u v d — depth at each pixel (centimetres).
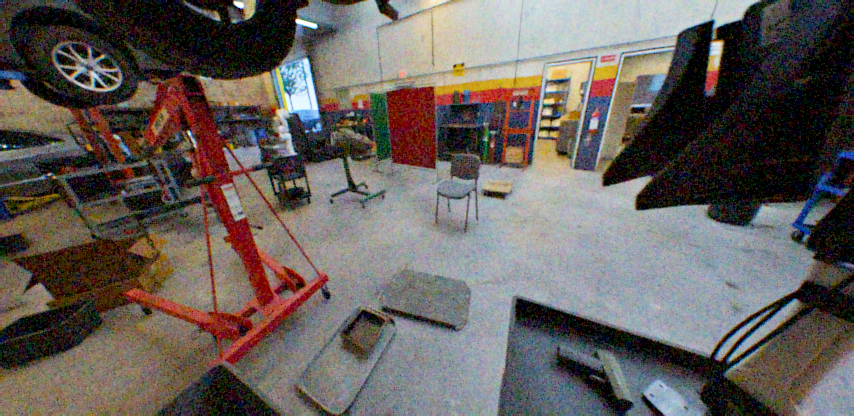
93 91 272.5
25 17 310.9
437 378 132.3
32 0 232.8
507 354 49.3
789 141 12.9
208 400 51.7
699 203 15.2
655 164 19.8
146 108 939.4
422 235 280.8
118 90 288.8
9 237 306.1
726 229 262.3
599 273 205.7
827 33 10.3
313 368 140.2
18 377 143.8
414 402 122.0
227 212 130.0
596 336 56.8
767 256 216.4
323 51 917.2
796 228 232.5
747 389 31.6
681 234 257.1
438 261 232.2
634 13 389.5
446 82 637.8
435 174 531.1
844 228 25.4
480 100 596.0
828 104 11.3
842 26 10.0
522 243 255.0
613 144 563.9
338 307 183.6
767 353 30.2
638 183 414.5
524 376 49.8
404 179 505.3
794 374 28.1
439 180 484.0
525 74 515.7
